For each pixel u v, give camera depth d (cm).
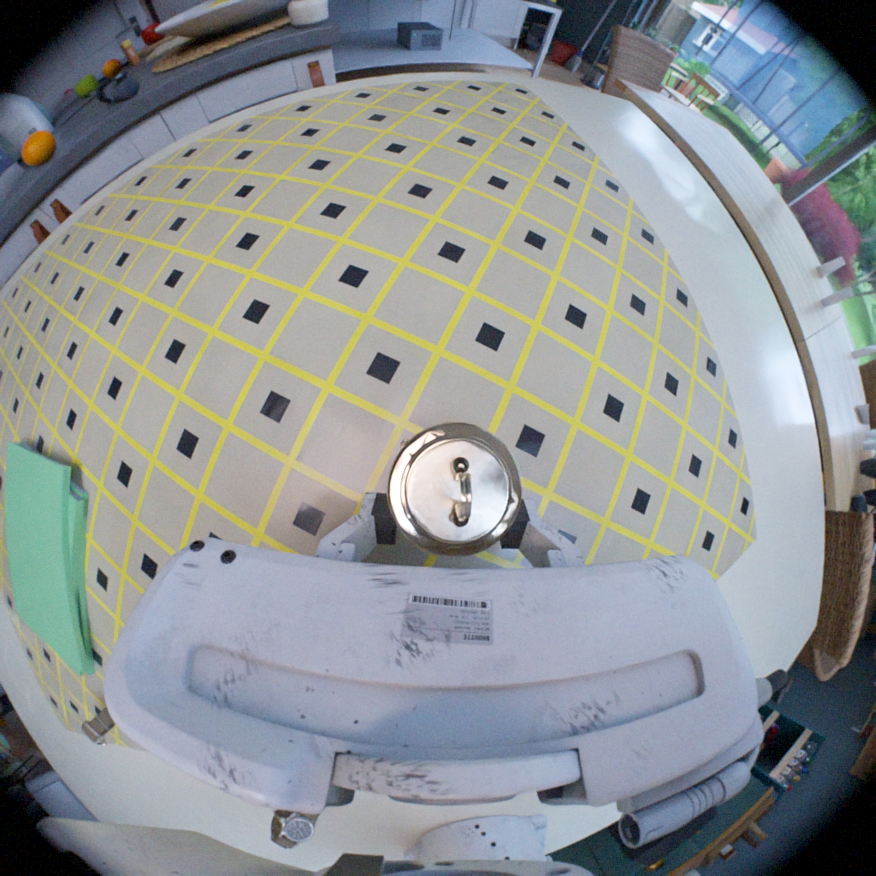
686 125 52.3
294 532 20.0
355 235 22.6
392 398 21.5
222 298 21.1
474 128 25.5
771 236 49.1
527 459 22.0
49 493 14.9
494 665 6.3
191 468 19.6
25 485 14.3
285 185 22.6
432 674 6.1
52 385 18.2
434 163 24.2
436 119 25.3
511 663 6.3
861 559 22.1
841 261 41.0
